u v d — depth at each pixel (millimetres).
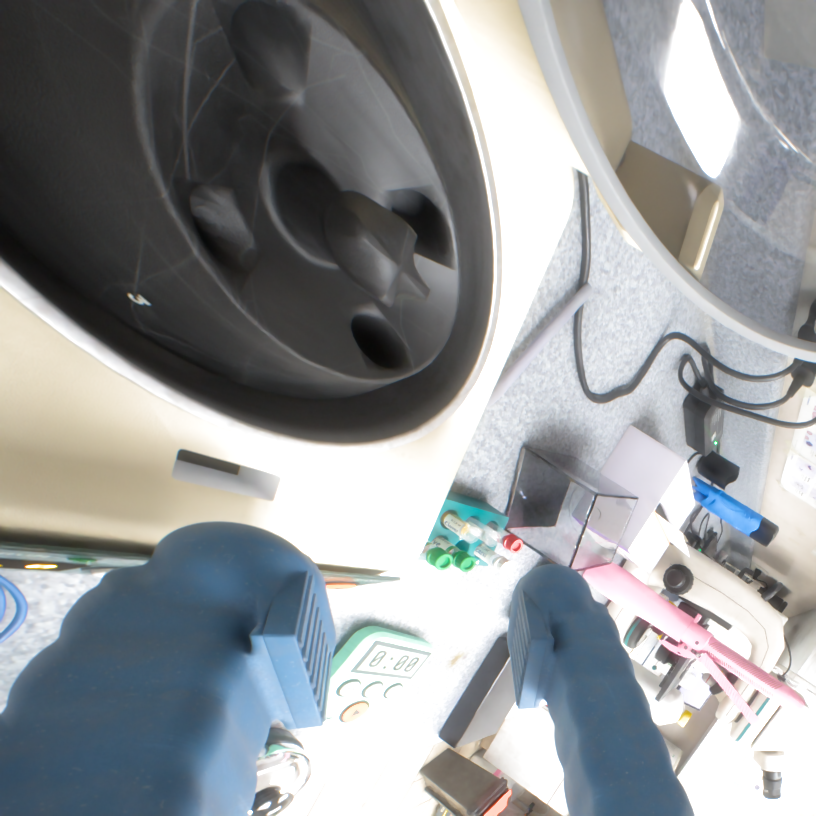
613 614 673
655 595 519
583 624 144
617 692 124
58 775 61
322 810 1721
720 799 2750
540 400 293
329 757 323
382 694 309
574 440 354
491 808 2235
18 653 149
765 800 2708
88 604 81
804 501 756
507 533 350
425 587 304
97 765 64
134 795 62
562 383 302
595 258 262
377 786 1978
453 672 405
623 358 345
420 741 428
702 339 441
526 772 2621
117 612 82
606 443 399
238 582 94
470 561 262
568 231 236
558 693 132
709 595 666
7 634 138
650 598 513
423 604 313
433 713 417
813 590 1419
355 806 1916
